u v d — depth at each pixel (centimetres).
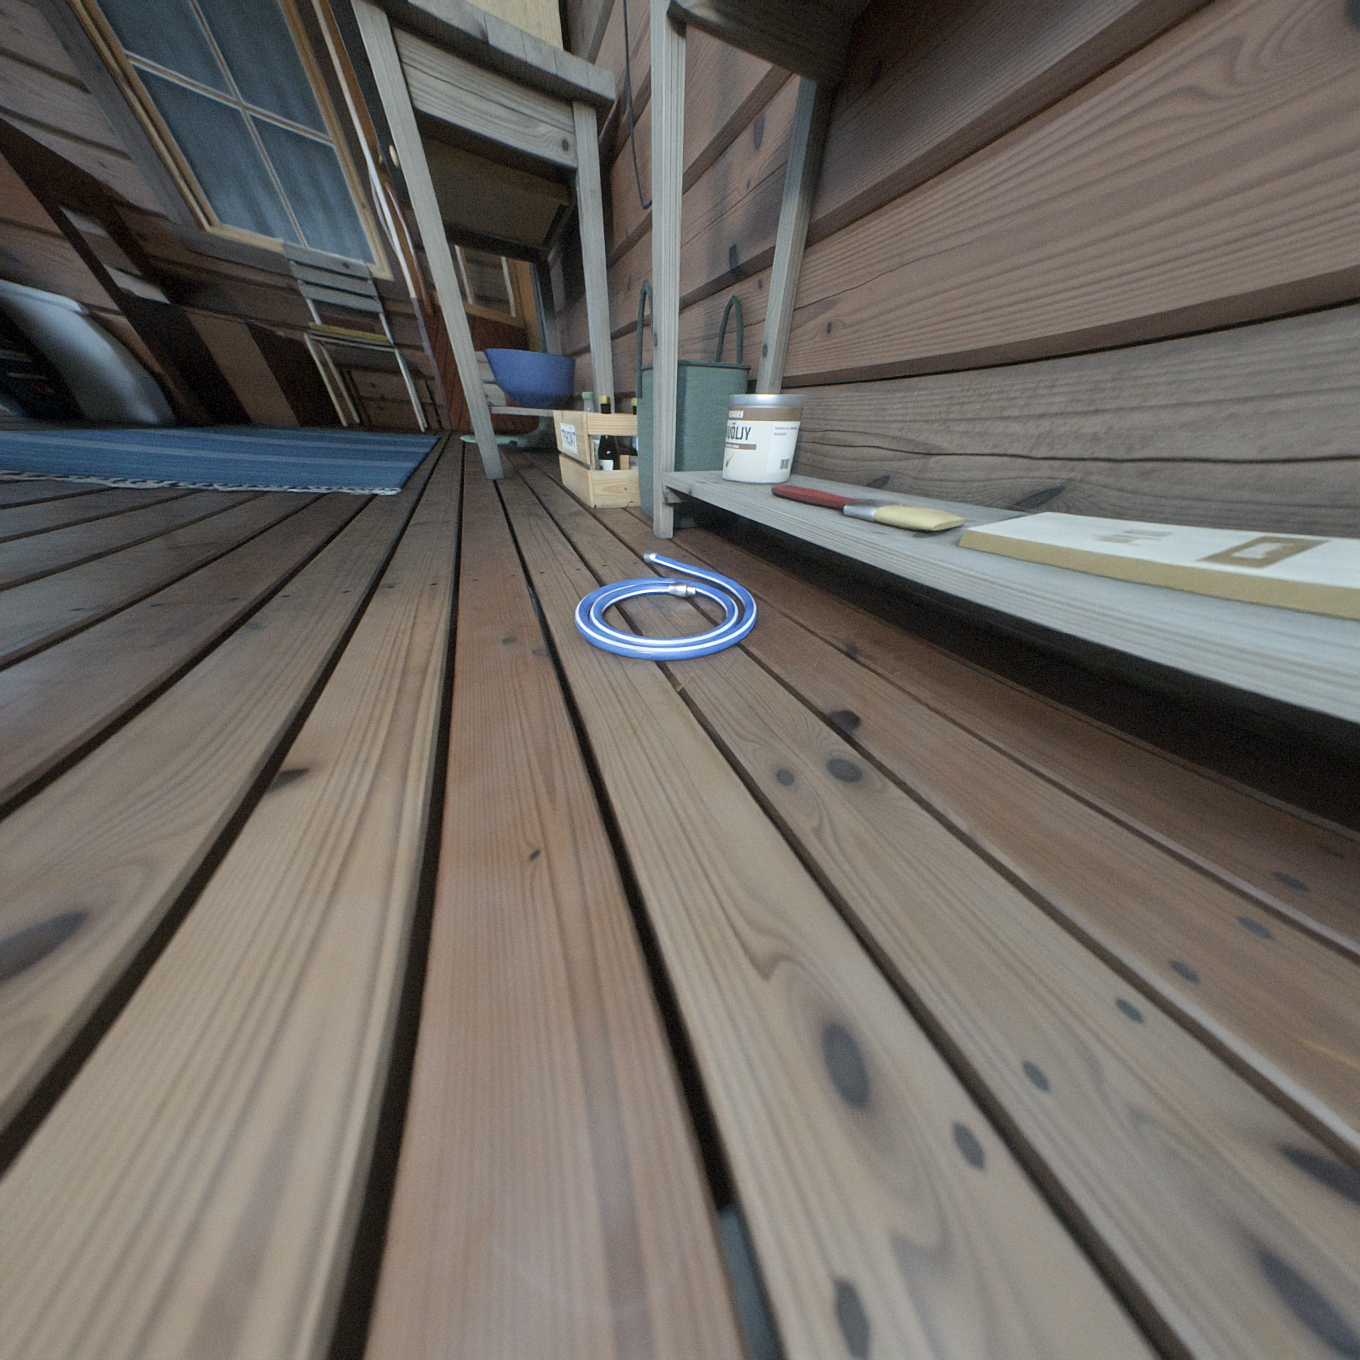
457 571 62.2
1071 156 37.8
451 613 47.3
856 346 56.5
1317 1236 14.0
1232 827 25.1
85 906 19.9
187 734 28.7
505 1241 12.4
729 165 73.7
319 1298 12.1
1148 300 34.9
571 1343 11.4
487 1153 13.5
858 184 53.5
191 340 212.0
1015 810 24.9
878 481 56.8
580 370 185.9
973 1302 12.2
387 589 51.0
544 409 135.2
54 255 162.5
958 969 17.8
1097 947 19.7
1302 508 31.0
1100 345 37.9
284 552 60.6
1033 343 40.8
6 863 21.7
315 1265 12.4
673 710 31.8
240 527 69.6
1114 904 20.7
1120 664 39.2
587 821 23.0
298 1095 14.7
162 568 52.8
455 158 112.8
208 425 194.8
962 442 46.8
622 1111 14.1
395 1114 15.4
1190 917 20.6
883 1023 16.2
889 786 26.0
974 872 21.5
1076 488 39.4
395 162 122.9
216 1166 13.7
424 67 93.7
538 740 28.5
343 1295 12.4
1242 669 18.9
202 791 24.8
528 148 103.0
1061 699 35.0
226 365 218.5
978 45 42.6
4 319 165.6
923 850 22.3
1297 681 18.0
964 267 44.6
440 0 88.4
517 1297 11.8
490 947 17.8
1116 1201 13.7
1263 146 31.1
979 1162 13.8
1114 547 26.3
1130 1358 12.1
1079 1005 17.3
